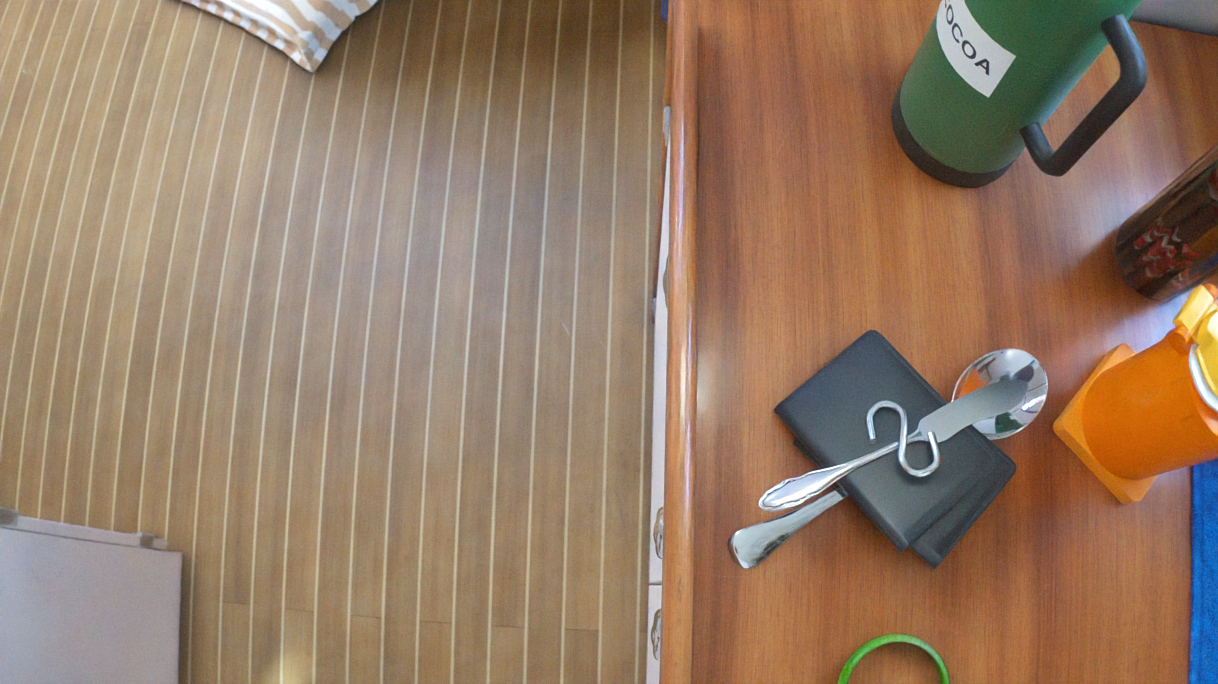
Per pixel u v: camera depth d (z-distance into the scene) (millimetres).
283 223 1607
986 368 563
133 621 1274
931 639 530
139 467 1498
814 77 619
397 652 1430
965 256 588
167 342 1553
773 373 569
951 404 531
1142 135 613
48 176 1638
